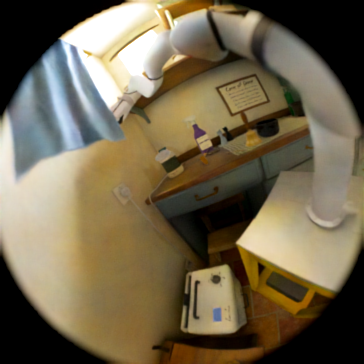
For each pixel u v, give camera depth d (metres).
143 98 0.631
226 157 0.464
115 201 0.415
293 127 0.326
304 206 0.192
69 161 0.272
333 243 0.071
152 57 0.193
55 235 0.166
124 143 0.596
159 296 0.354
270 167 0.399
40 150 0.066
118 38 0.372
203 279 0.403
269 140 0.356
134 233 0.433
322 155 0.093
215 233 0.898
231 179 0.460
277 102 0.559
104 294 0.195
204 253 0.890
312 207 0.156
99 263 0.246
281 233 0.193
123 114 0.390
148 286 0.346
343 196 0.067
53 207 0.187
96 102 0.188
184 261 0.651
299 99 0.379
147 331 0.190
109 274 0.252
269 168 0.402
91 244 0.255
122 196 0.449
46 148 0.075
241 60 0.459
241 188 0.473
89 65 0.383
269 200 0.300
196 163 0.654
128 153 0.602
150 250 0.465
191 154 0.892
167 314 0.314
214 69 0.556
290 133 0.300
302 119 0.337
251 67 0.471
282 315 0.198
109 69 0.602
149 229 0.524
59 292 0.091
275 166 0.391
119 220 0.396
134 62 0.736
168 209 0.595
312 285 0.062
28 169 0.052
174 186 0.495
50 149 0.081
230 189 0.482
